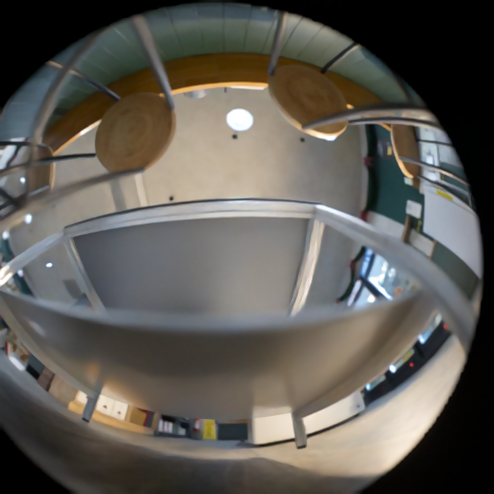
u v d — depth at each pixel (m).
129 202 2.337
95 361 0.221
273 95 0.269
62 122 0.375
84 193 2.421
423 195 0.709
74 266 0.655
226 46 0.205
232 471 0.192
